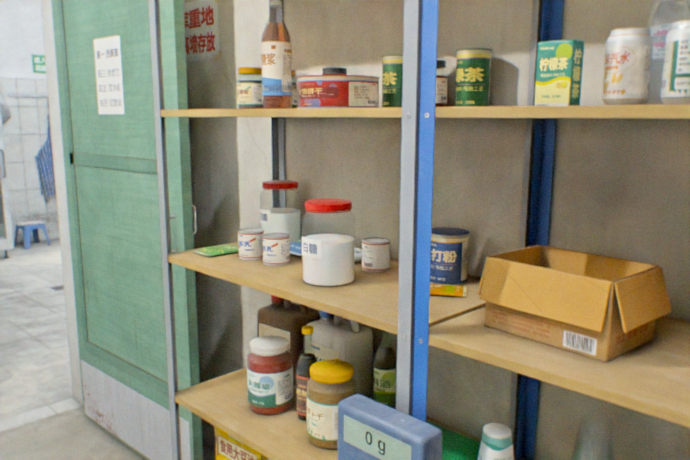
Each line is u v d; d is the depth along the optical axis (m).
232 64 2.257
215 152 2.405
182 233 2.175
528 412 1.566
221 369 2.577
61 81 2.660
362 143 1.857
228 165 2.355
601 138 1.357
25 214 7.021
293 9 1.993
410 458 1.120
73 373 3.133
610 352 1.056
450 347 1.149
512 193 1.527
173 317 1.924
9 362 3.644
